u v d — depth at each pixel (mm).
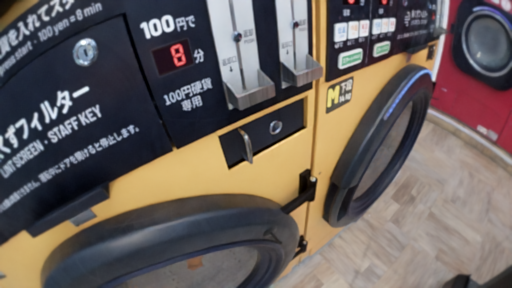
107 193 183
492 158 1180
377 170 979
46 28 99
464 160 1269
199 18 182
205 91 227
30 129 122
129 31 692
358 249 961
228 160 320
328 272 894
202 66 210
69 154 161
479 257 678
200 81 218
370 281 814
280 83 283
